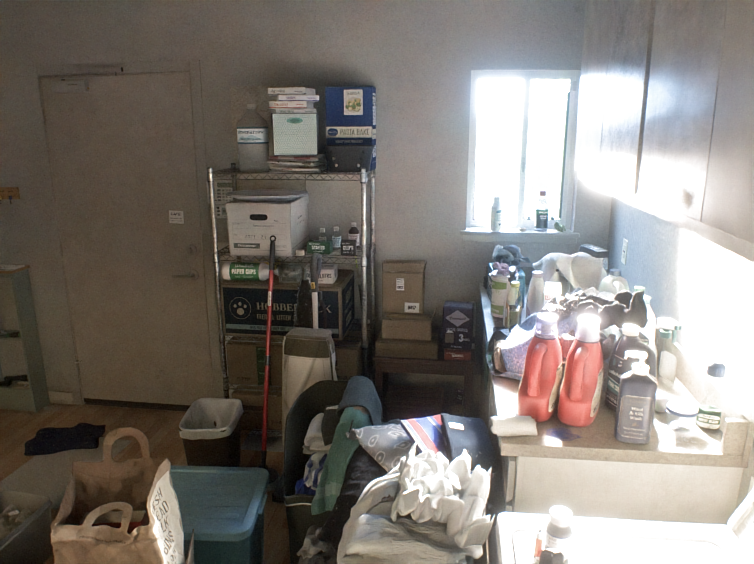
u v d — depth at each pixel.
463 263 3.282
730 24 1.041
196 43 3.155
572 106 3.084
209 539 2.045
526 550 1.210
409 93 3.085
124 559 1.598
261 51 3.124
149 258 3.519
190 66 3.183
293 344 2.711
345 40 3.056
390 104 3.111
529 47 2.951
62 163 3.434
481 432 1.953
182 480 2.347
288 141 2.878
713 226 1.103
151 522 1.596
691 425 1.728
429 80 3.055
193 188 3.371
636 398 1.593
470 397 3.109
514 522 1.299
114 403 3.816
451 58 3.013
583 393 1.721
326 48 3.078
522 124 3.140
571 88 3.052
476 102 3.164
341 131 2.972
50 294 3.669
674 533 1.252
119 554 1.592
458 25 2.967
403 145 3.158
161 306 3.592
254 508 2.174
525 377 1.801
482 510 1.398
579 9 2.876
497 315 2.708
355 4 3.004
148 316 3.621
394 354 3.108
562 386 1.768
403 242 3.295
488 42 2.970
